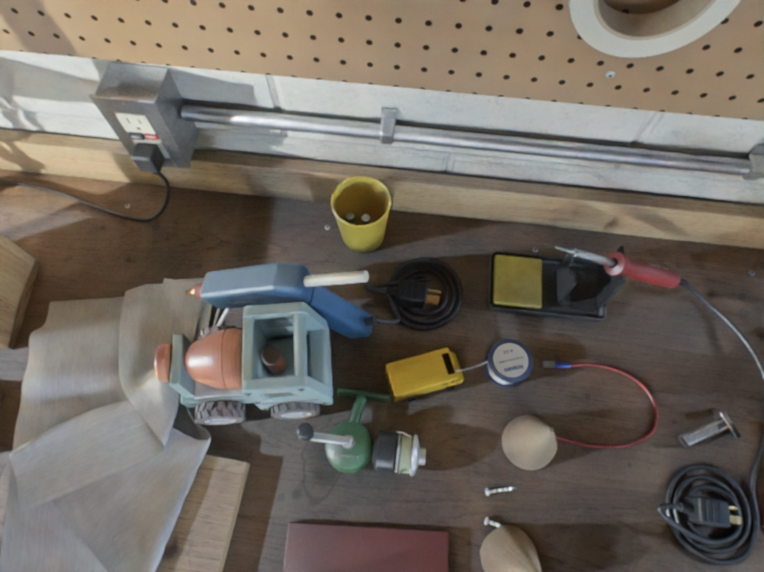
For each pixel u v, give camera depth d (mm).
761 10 401
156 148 602
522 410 624
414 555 553
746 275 691
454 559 562
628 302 677
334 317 595
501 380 623
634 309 673
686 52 443
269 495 588
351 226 626
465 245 710
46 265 700
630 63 460
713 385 635
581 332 661
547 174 656
